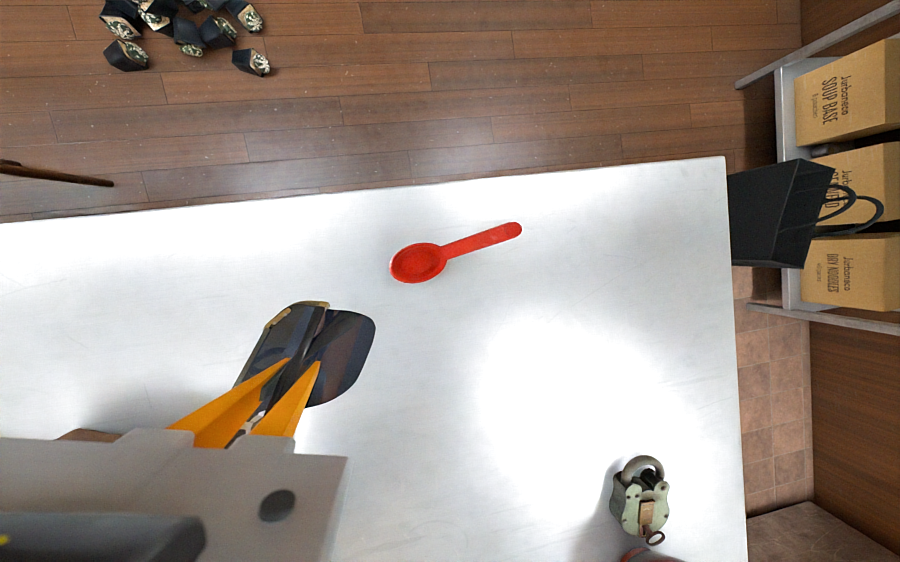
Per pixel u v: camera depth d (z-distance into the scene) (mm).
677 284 342
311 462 67
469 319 308
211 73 984
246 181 1028
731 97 1283
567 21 1148
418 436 310
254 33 993
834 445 1442
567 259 318
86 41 926
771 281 1399
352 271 286
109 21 895
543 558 346
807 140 1129
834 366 1392
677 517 371
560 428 335
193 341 270
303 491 59
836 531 1343
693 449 365
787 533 1360
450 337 306
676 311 345
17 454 56
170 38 959
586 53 1170
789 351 1452
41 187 941
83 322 256
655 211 329
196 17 964
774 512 1460
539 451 333
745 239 1064
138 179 979
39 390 255
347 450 300
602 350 334
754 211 1059
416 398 306
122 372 264
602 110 1200
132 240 256
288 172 1045
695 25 1229
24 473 53
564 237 316
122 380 264
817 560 1244
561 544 348
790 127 1154
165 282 263
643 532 340
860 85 982
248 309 275
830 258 1123
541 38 1138
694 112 1263
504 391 321
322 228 278
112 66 942
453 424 315
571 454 340
